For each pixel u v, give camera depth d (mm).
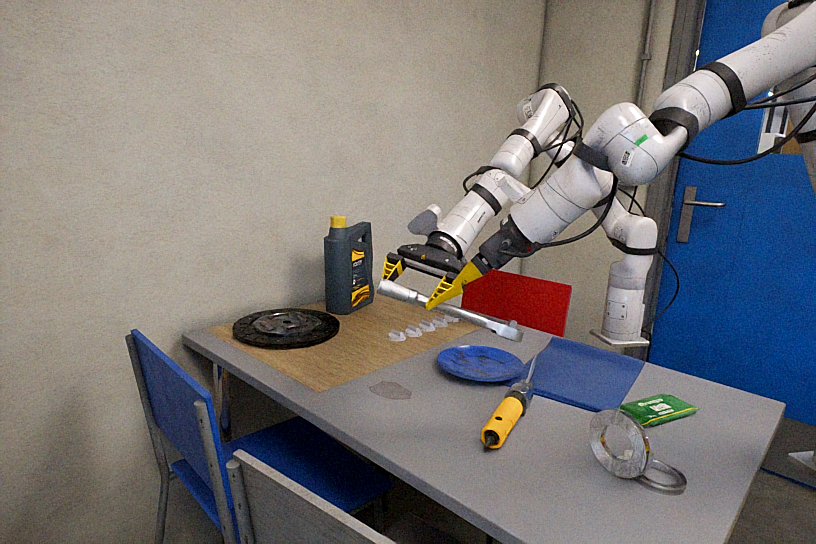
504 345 1341
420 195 1950
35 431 1150
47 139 1064
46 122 1058
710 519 729
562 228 713
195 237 1334
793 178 1880
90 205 1144
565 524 706
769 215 1944
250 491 700
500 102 2219
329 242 1460
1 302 1060
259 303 1515
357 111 1649
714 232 2075
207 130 1304
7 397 1099
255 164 1420
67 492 1224
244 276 1461
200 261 1356
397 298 851
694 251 2135
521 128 1081
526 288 1746
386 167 1791
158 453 1207
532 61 2342
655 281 2228
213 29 1268
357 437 893
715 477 825
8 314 1072
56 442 1186
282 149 1474
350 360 1207
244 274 1460
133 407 1300
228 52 1306
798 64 647
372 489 1187
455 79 1972
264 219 1474
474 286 1875
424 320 1440
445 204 2073
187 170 1286
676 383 1160
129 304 1245
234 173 1380
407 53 1762
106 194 1163
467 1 1938
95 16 1085
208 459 878
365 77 1647
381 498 1834
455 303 2257
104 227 1173
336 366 1172
